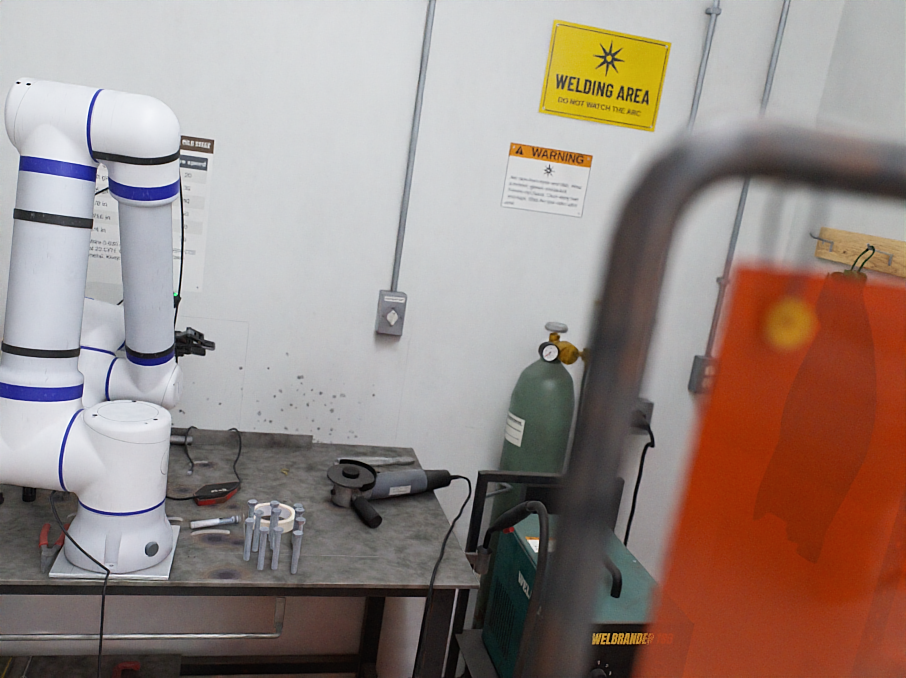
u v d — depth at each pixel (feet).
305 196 7.197
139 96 4.880
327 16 6.876
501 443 8.235
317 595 5.520
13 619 7.525
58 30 6.447
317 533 5.972
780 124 0.924
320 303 7.461
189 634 5.209
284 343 7.474
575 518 0.989
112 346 5.930
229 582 5.175
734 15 7.696
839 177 0.955
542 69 7.403
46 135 4.755
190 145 6.869
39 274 4.834
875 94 7.407
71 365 5.057
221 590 5.351
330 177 7.206
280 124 7.001
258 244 7.205
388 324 7.474
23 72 6.462
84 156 4.871
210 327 7.284
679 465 8.791
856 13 7.736
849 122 7.696
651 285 0.927
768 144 0.917
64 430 4.949
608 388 0.952
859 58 7.644
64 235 4.865
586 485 0.979
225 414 7.509
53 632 7.643
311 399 7.663
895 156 0.963
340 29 6.925
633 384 0.955
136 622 7.807
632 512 8.107
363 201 7.324
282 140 7.037
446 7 7.080
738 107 7.933
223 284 7.220
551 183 7.677
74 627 7.678
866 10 7.612
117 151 4.839
